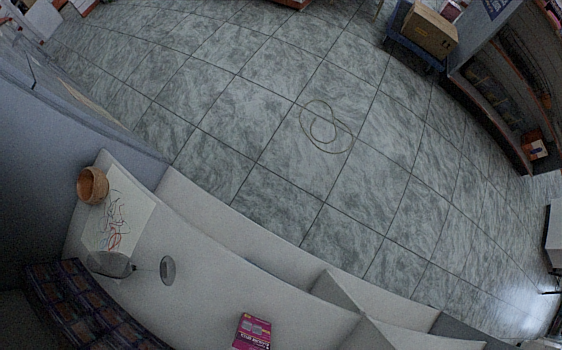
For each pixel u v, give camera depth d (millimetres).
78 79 974
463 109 932
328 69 950
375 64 969
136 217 346
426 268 738
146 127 877
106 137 381
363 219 795
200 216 689
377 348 210
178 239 340
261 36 997
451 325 470
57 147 249
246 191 818
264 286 325
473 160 858
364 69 957
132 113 895
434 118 906
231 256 336
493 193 813
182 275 325
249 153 851
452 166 848
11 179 142
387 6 1121
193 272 327
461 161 855
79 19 1212
